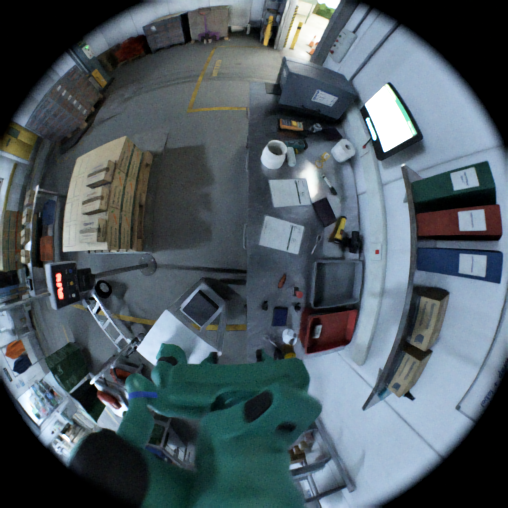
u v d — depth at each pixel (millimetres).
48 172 1081
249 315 783
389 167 515
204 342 738
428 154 261
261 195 748
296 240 775
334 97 523
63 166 1190
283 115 721
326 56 494
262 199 749
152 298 1609
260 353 239
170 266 1610
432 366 233
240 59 1396
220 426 81
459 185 115
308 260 793
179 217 1584
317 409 89
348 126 724
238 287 1698
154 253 1580
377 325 646
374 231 666
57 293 386
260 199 748
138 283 1580
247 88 1502
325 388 1010
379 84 295
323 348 798
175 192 1557
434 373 207
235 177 1611
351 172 788
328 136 743
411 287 315
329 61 517
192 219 1600
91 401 1145
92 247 942
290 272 788
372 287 680
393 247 578
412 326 313
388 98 251
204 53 1281
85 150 1268
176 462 968
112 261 1520
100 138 1298
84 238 828
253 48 1360
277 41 1135
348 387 738
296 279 794
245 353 1764
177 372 170
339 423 654
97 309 1403
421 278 315
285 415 80
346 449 421
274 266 778
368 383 578
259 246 764
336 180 781
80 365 1225
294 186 756
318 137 752
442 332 245
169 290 1625
